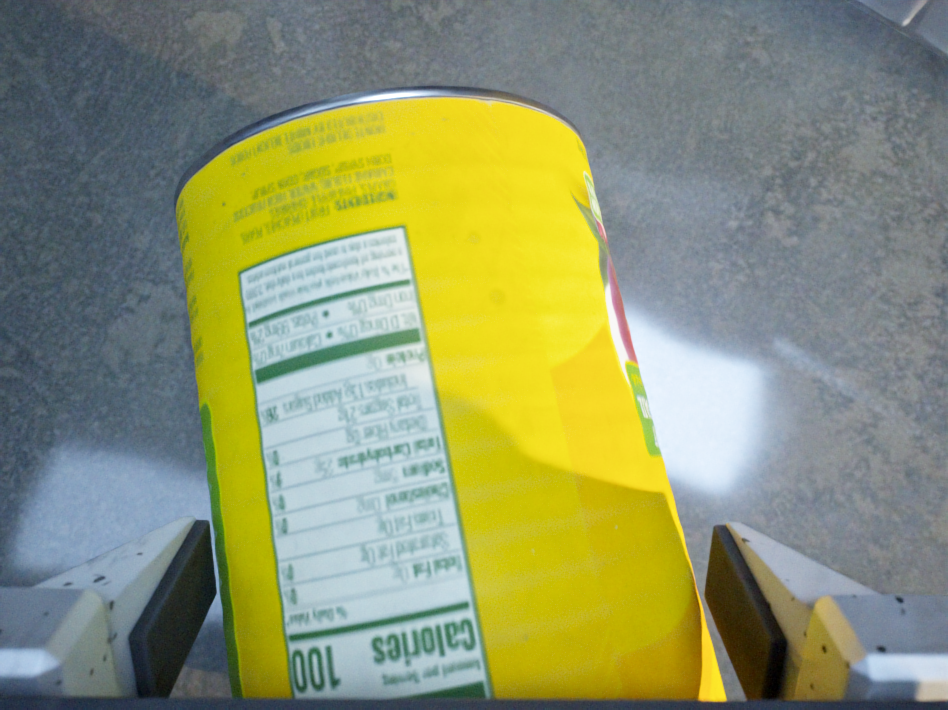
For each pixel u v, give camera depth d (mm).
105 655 84
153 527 171
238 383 112
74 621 79
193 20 201
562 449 105
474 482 100
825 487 174
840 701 68
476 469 101
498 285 109
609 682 98
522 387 106
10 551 170
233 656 112
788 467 175
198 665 165
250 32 200
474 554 98
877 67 199
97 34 200
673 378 180
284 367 107
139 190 190
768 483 174
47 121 194
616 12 202
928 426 178
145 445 176
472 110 116
